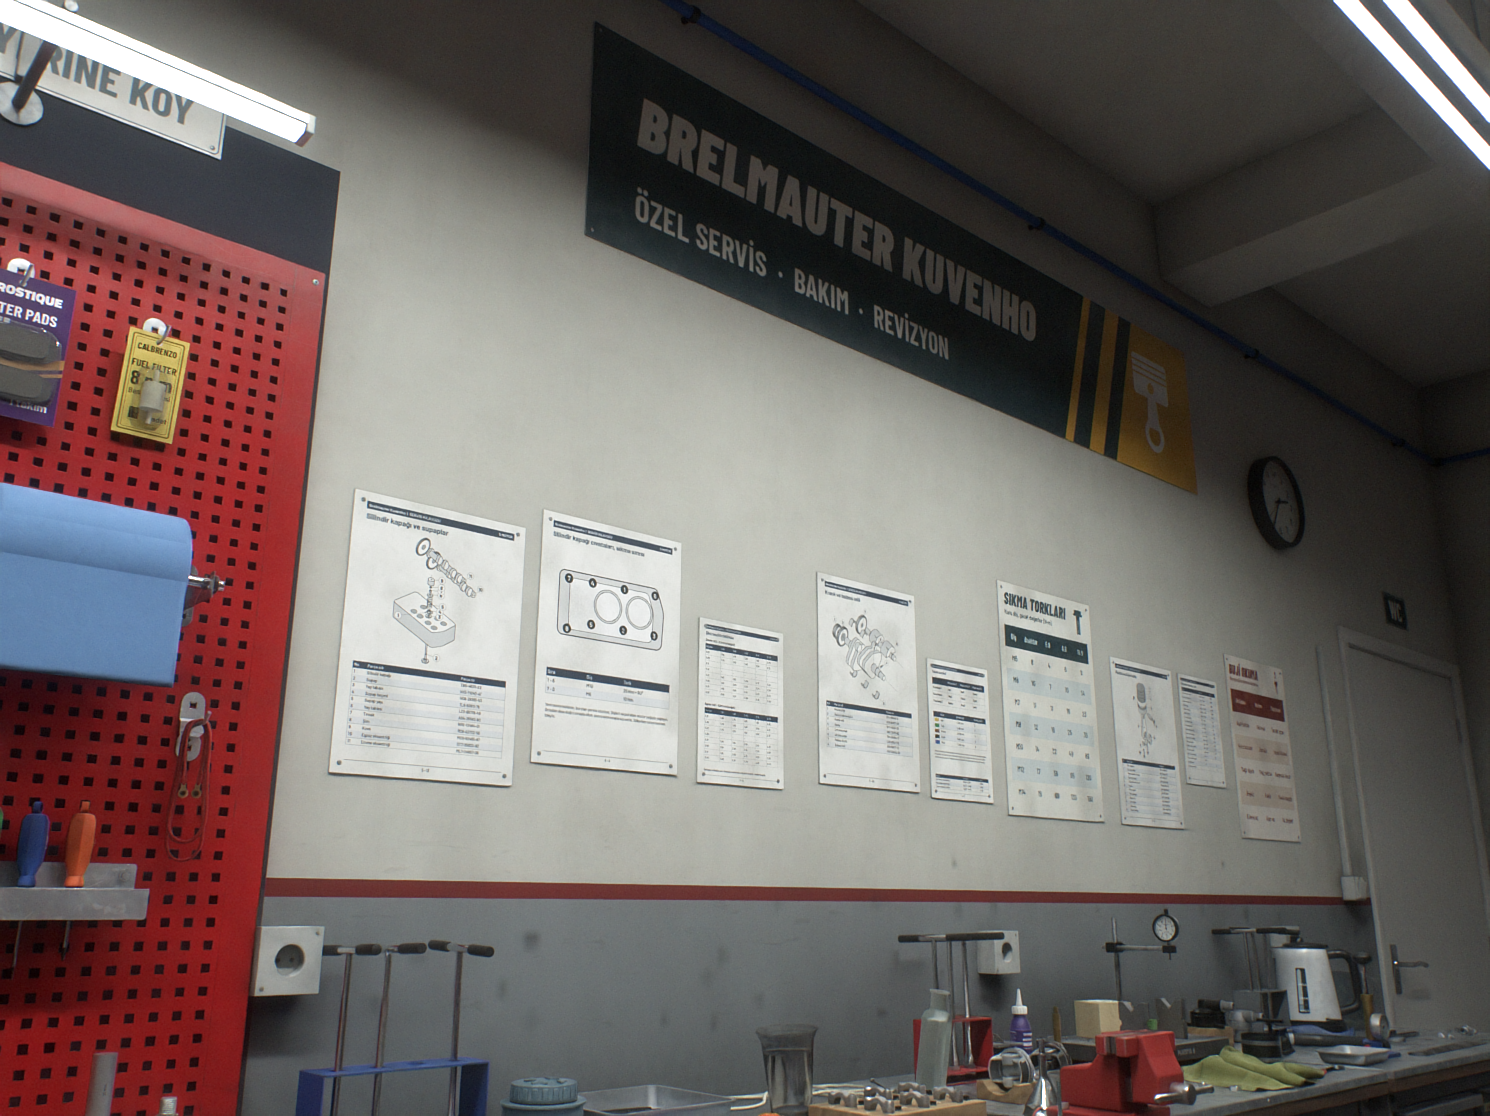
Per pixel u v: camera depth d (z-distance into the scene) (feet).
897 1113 5.580
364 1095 5.549
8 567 4.443
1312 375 14.667
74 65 5.578
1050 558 10.132
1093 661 10.260
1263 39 10.264
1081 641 10.179
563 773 6.586
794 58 9.158
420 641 6.165
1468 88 8.308
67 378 5.196
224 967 5.152
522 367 6.932
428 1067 5.247
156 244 5.562
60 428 5.138
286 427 5.804
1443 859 14.448
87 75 5.608
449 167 6.867
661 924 6.818
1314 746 12.732
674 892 6.920
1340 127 11.332
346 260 6.321
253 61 6.191
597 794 6.704
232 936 5.197
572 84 7.612
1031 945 8.966
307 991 5.324
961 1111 5.835
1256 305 13.967
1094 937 9.503
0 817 4.611
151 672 4.698
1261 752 11.906
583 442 7.117
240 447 5.637
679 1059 6.721
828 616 8.196
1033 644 9.711
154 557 4.779
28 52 5.400
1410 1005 13.064
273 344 5.842
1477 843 15.203
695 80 8.361
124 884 4.957
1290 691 12.611
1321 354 14.989
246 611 5.507
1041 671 9.712
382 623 6.047
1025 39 10.276
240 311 5.767
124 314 5.406
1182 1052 8.269
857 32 9.768
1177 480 11.853
